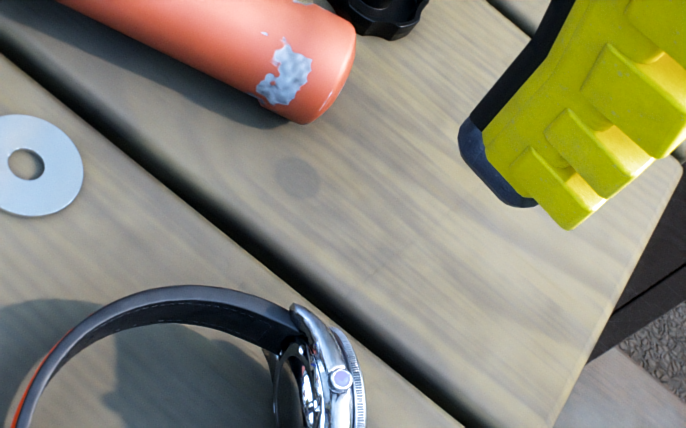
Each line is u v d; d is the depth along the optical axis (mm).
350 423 331
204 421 358
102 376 351
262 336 356
